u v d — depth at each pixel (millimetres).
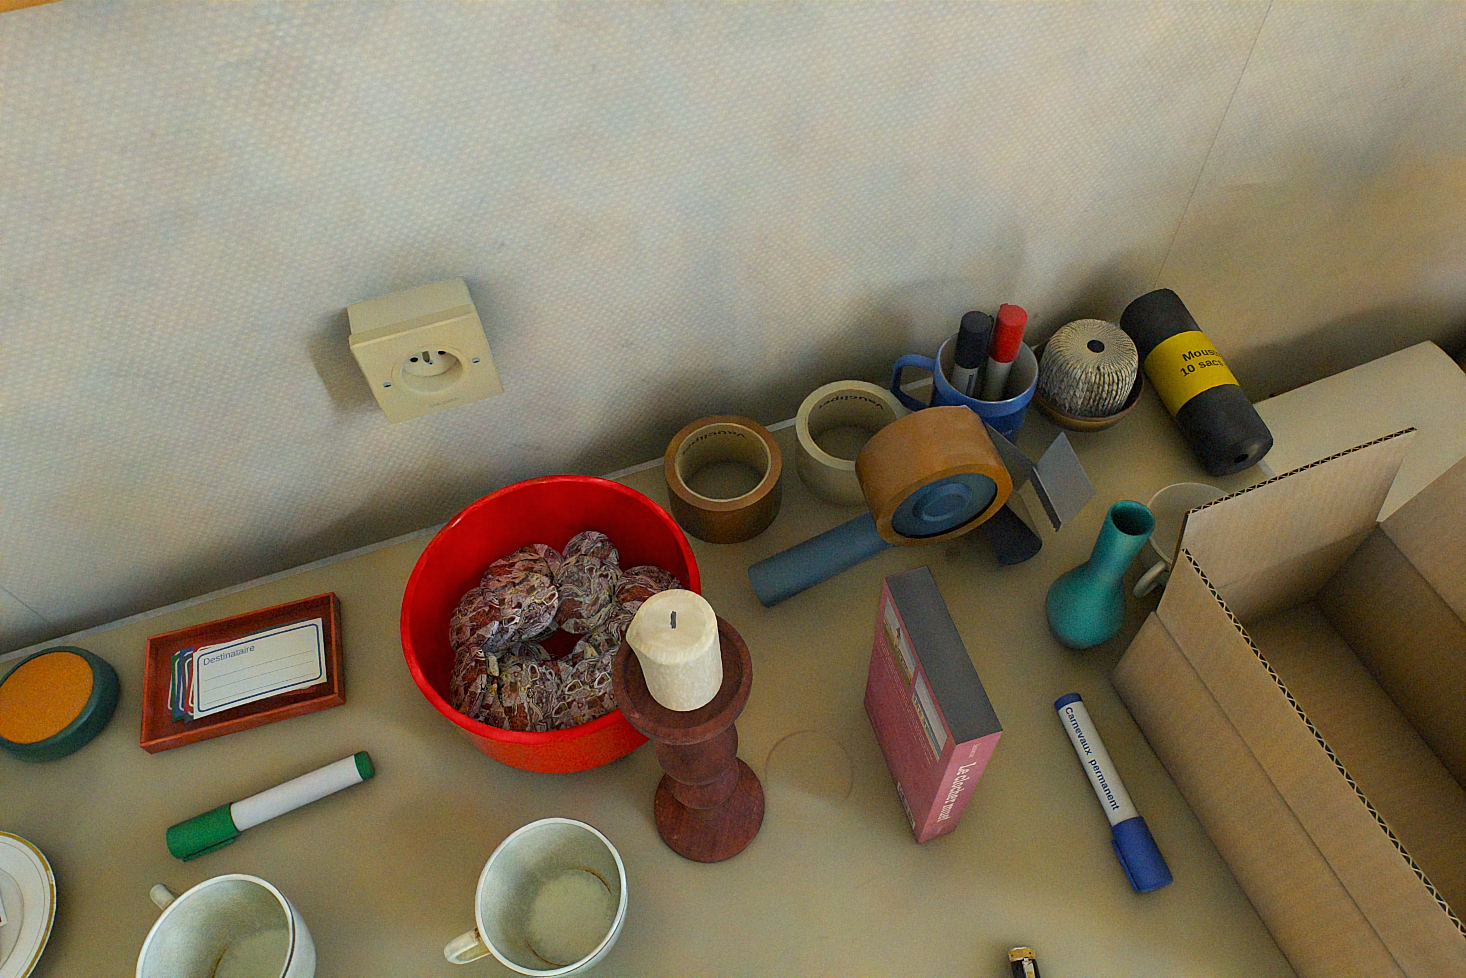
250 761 739
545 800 717
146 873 698
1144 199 864
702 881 684
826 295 825
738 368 860
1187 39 738
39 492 711
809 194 733
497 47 570
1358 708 732
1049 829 696
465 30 556
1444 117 915
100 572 795
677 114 643
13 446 673
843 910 671
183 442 719
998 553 793
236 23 514
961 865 684
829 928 665
